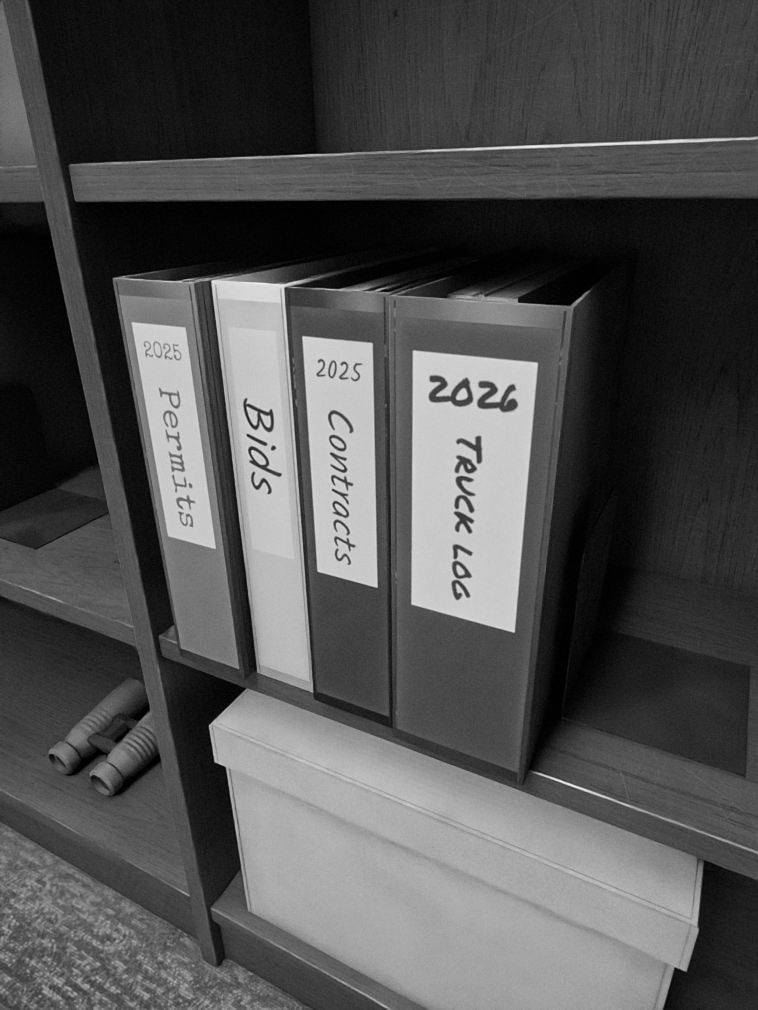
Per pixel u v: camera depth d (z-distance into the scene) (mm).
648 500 631
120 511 525
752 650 546
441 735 445
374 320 358
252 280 435
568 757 449
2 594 677
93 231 449
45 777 901
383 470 393
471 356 333
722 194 272
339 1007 704
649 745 456
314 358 385
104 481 520
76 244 440
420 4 558
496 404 336
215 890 738
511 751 422
